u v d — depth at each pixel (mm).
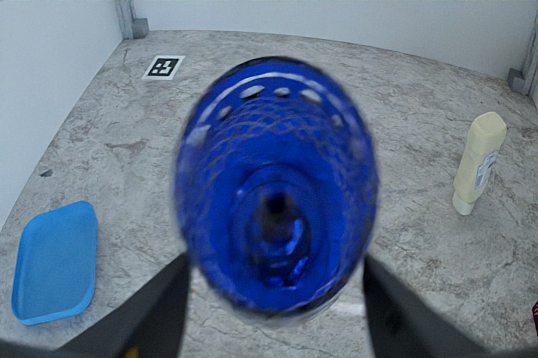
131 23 910
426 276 486
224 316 471
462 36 749
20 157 608
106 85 807
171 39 907
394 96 725
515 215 534
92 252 502
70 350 71
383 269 110
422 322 83
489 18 695
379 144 643
